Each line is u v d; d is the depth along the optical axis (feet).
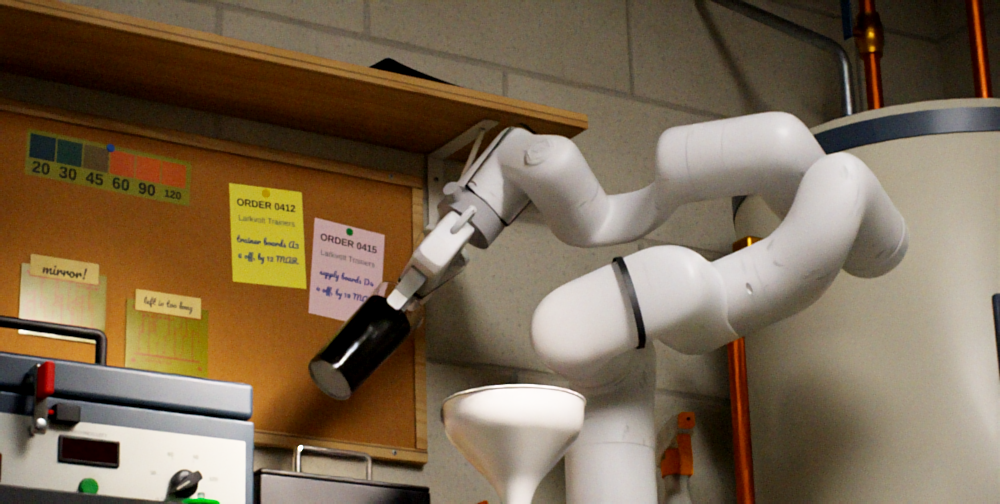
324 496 7.294
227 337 8.539
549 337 7.644
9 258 8.161
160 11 8.849
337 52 9.239
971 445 8.307
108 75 8.457
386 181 9.121
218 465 6.595
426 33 9.509
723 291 7.666
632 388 7.850
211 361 8.473
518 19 9.796
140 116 8.663
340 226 8.947
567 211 8.371
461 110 8.877
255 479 7.220
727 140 7.994
